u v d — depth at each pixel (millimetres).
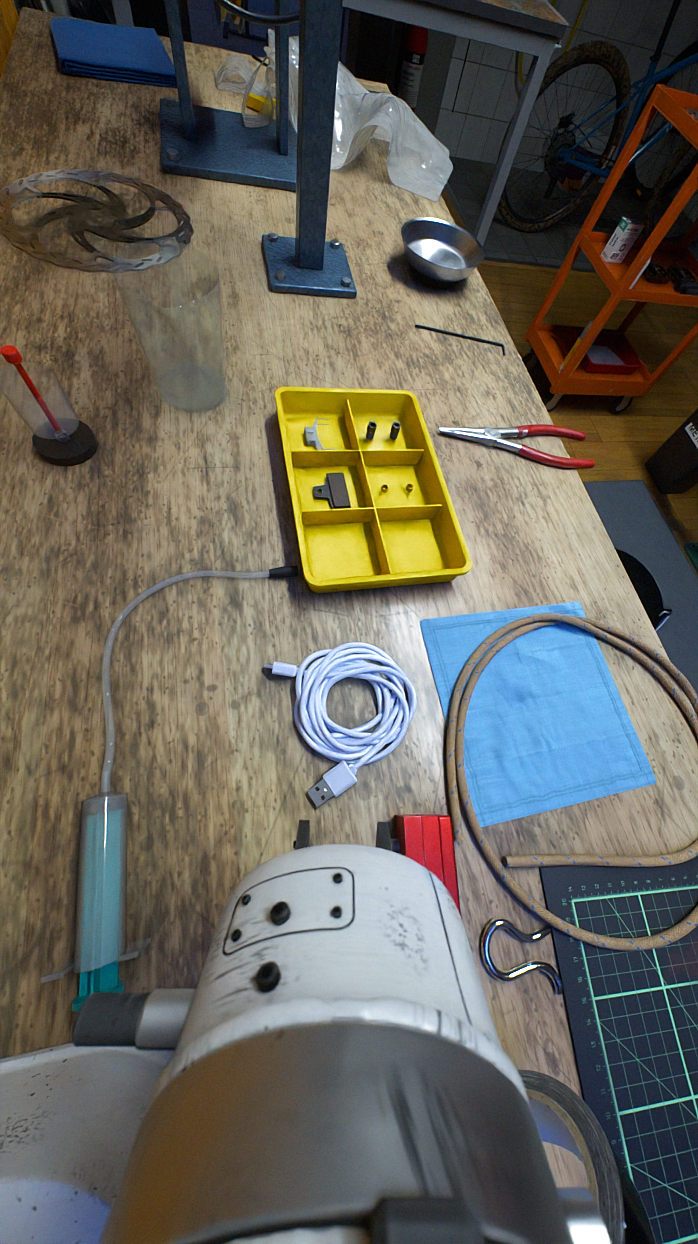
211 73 630
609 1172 147
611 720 309
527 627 321
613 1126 213
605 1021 231
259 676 276
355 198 556
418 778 268
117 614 275
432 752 276
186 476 329
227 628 285
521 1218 52
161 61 585
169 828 233
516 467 402
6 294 373
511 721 294
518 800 273
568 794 280
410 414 383
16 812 223
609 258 1500
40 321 367
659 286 1506
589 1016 231
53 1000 197
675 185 3092
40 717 243
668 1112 220
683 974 248
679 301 1471
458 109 2646
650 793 292
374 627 305
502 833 264
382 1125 55
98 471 316
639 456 1894
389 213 556
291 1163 51
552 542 371
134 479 319
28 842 219
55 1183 127
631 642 339
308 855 117
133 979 205
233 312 418
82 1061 181
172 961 210
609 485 1770
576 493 402
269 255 455
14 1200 124
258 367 393
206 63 641
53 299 381
